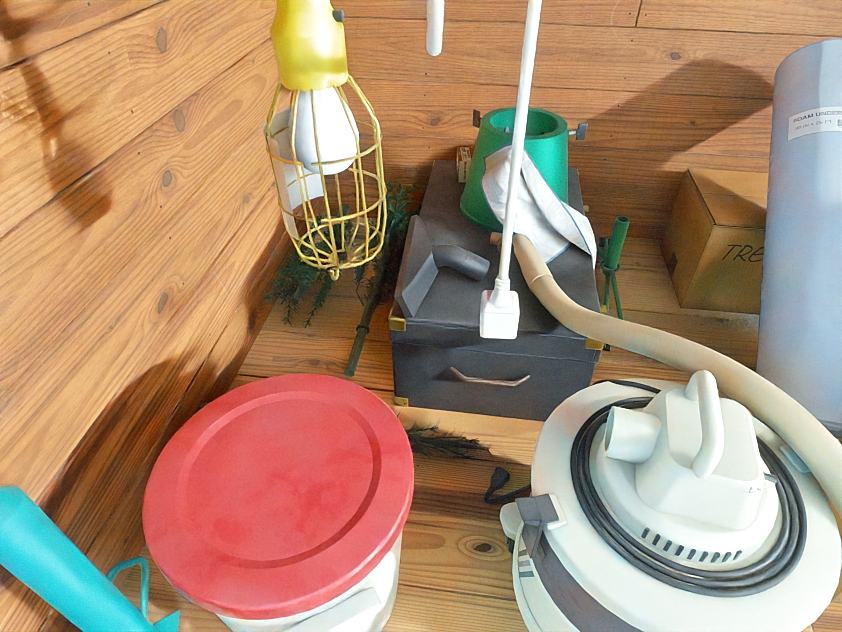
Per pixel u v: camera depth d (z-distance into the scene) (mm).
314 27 372
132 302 768
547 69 1259
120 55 696
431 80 1313
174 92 820
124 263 743
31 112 570
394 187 1471
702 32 1164
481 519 882
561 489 579
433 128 1392
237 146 1038
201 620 764
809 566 515
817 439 570
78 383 676
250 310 1164
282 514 556
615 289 1251
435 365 968
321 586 500
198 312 951
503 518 809
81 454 692
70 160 630
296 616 534
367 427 637
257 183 1141
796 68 1068
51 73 591
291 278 1376
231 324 1081
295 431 635
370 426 637
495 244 1066
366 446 620
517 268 1011
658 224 1482
